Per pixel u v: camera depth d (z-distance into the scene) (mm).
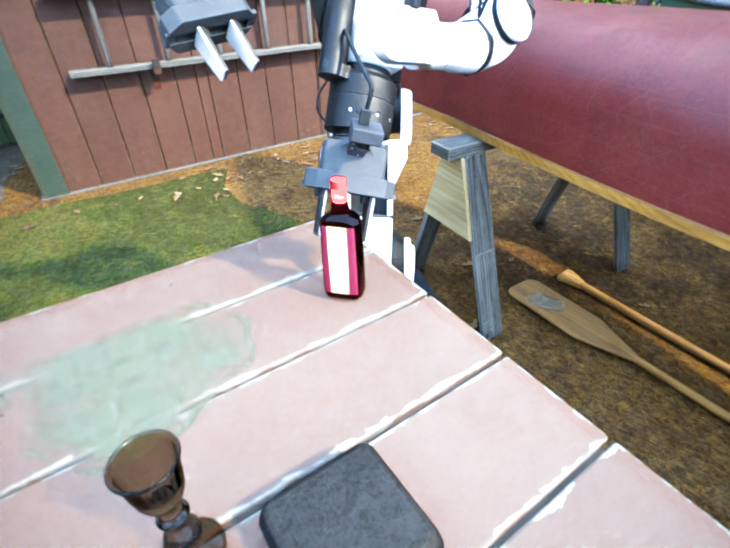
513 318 1691
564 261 1999
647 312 1711
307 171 571
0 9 2106
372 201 591
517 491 405
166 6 533
